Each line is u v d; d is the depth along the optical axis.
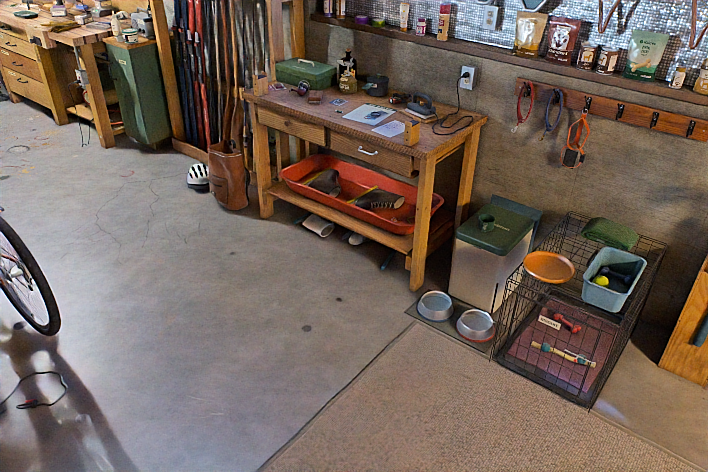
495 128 3.068
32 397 2.515
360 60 3.440
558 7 2.707
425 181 2.786
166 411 2.464
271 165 4.407
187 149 4.522
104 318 2.950
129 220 3.744
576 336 2.878
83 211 3.828
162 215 3.803
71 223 3.701
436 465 2.260
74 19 4.577
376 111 3.072
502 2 2.863
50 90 4.839
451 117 3.022
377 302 3.094
